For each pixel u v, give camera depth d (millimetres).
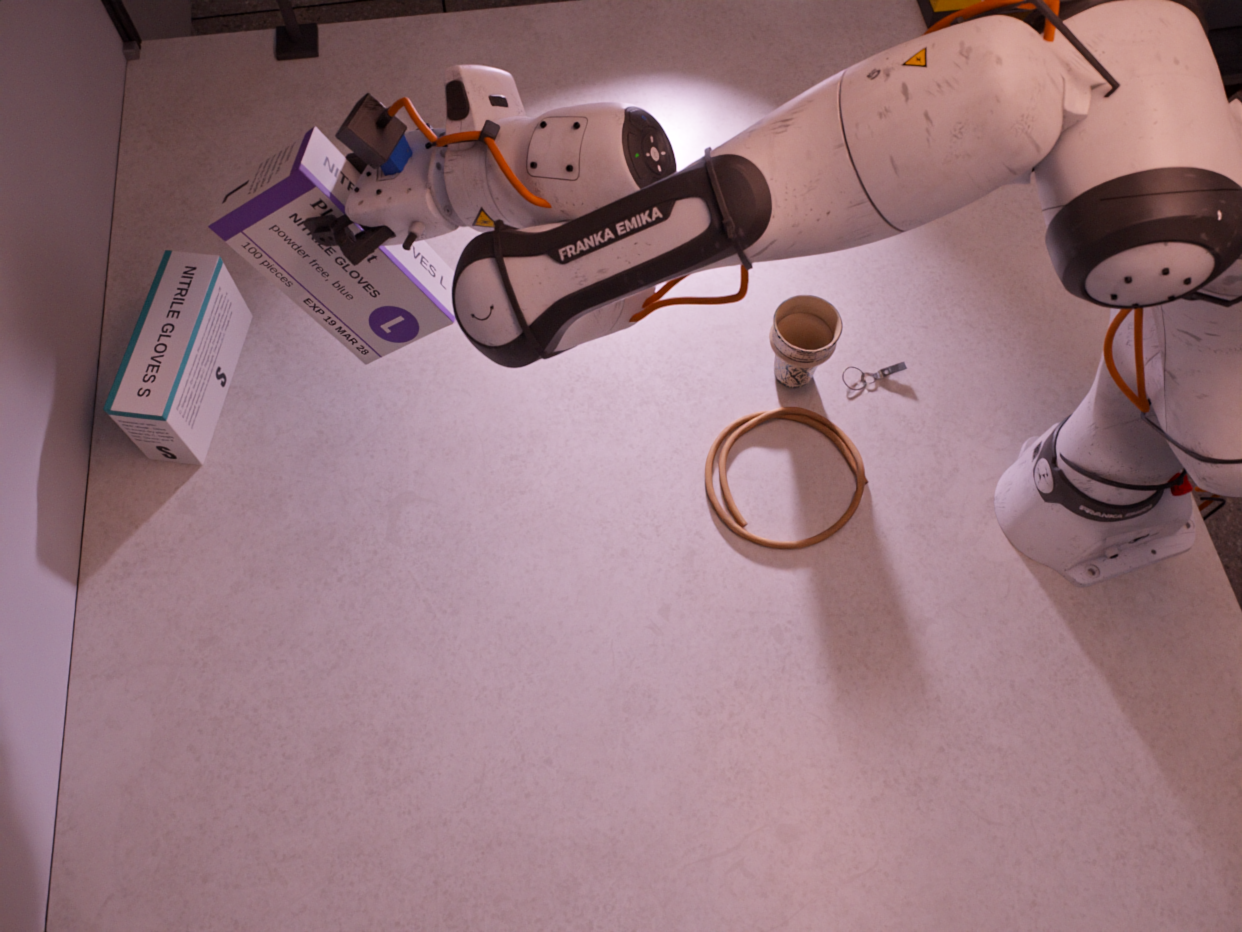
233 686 1085
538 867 1009
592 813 1031
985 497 1185
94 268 1281
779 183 633
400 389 1244
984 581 1140
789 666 1097
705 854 1014
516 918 988
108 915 988
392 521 1168
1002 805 1036
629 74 1473
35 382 1096
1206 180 560
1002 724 1071
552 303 704
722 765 1052
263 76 1468
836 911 992
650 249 662
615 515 1173
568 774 1047
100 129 1354
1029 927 987
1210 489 843
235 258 1328
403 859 1011
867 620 1120
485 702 1079
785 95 1456
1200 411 807
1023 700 1082
